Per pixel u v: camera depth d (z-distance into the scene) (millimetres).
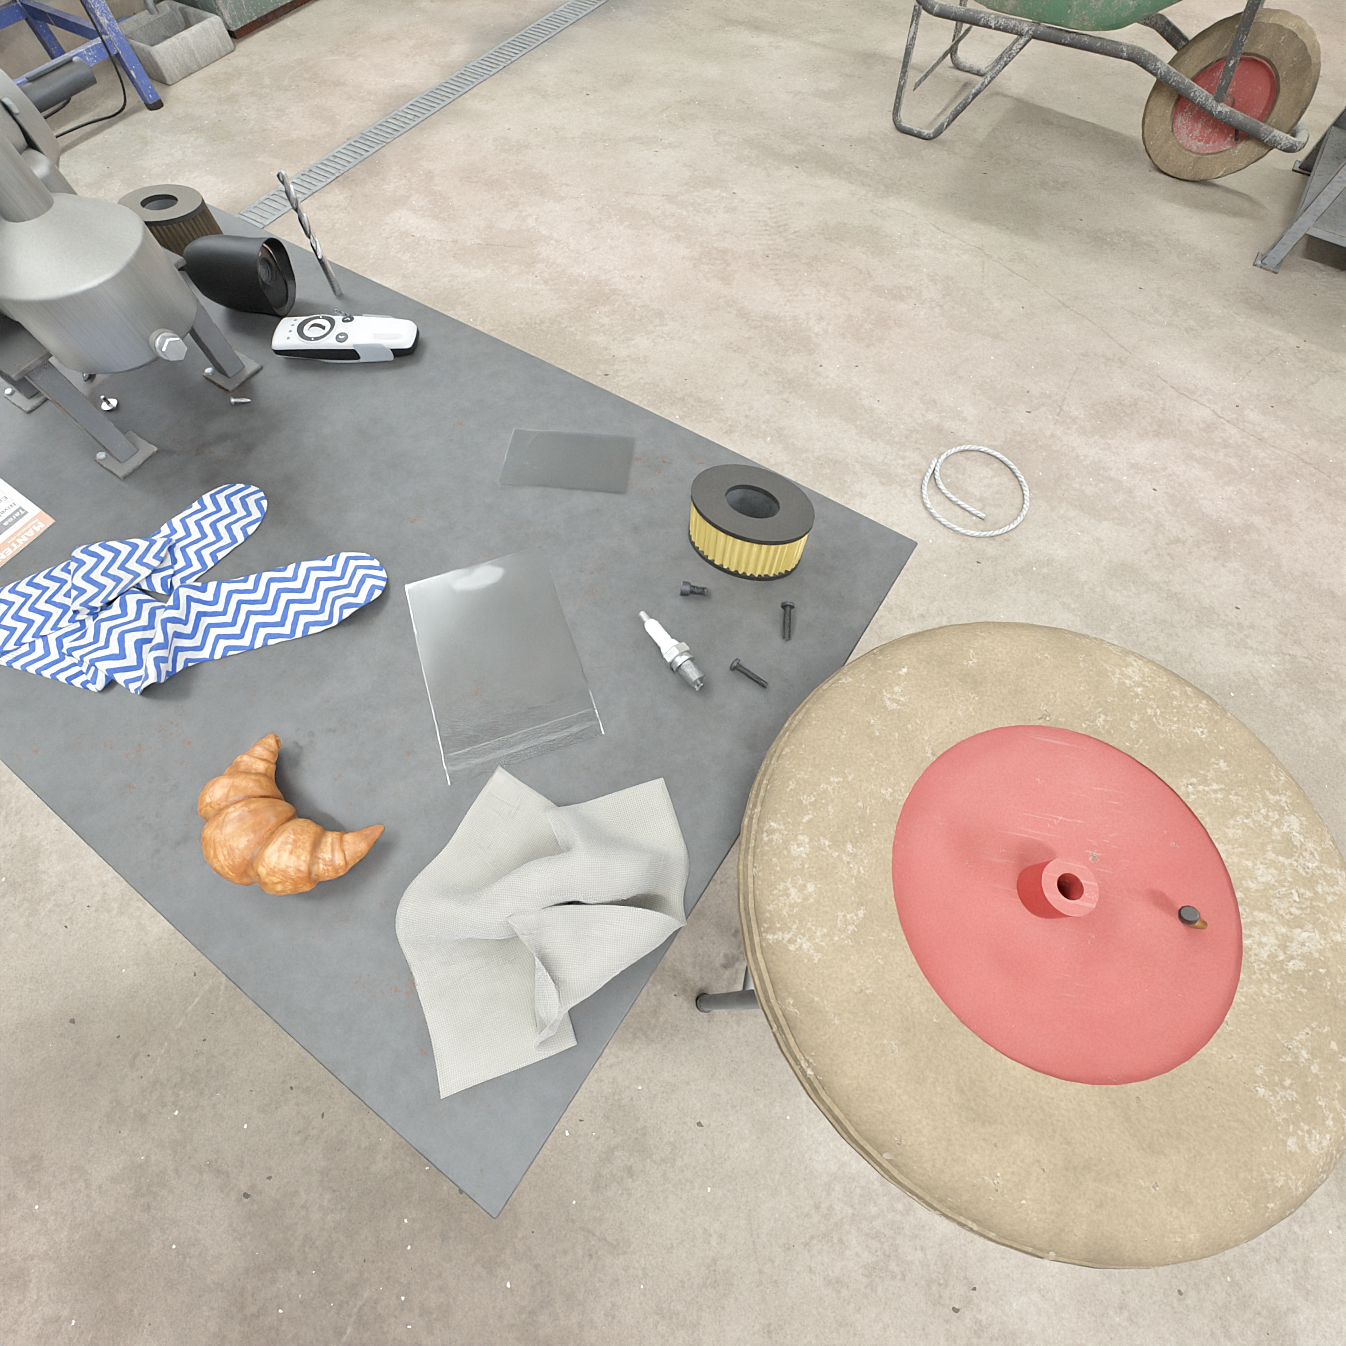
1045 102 2029
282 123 2030
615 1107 923
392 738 509
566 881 407
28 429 654
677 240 1737
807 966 358
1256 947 364
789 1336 813
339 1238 860
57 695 528
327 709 520
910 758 411
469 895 441
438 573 572
